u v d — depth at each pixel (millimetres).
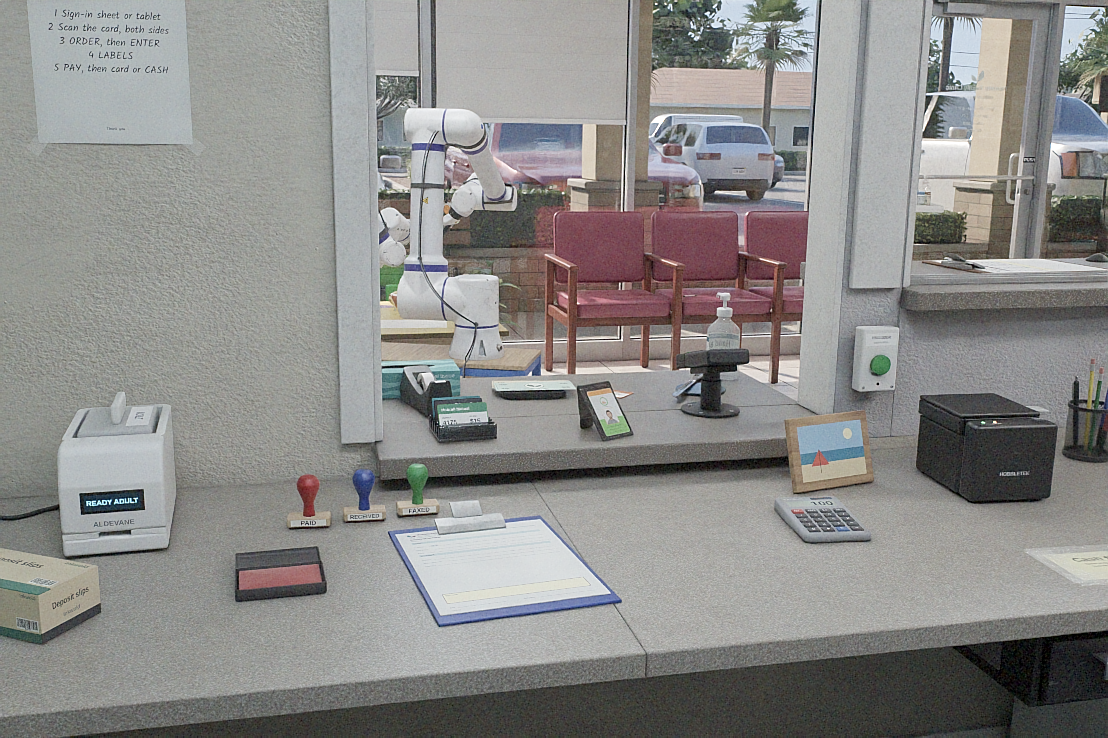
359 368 1759
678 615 1301
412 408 2028
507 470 1761
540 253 8169
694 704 2049
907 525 1618
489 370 3778
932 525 1619
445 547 1493
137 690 1110
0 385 1654
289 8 1637
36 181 1607
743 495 1744
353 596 1343
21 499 1679
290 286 1721
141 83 1610
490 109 5991
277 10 1634
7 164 1594
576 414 2005
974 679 2184
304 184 1694
